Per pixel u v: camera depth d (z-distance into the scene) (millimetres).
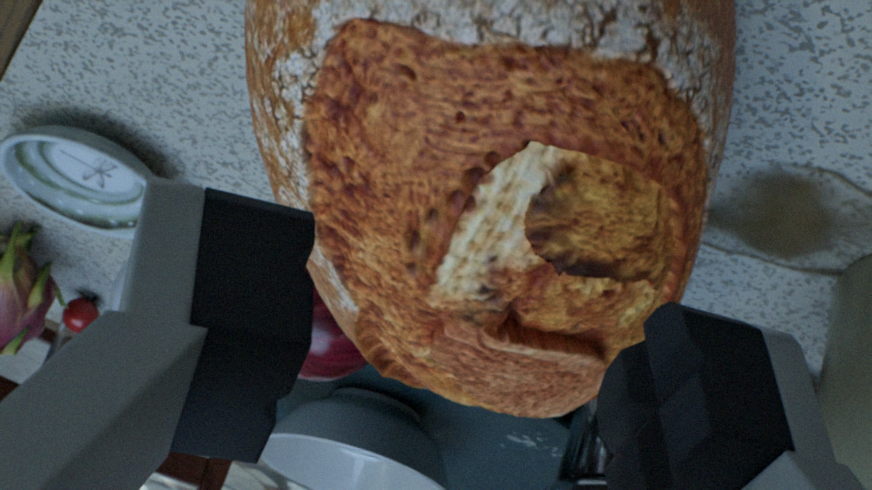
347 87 259
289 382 83
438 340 341
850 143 331
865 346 372
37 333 691
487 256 294
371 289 335
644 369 103
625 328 350
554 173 265
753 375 94
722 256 429
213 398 85
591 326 339
